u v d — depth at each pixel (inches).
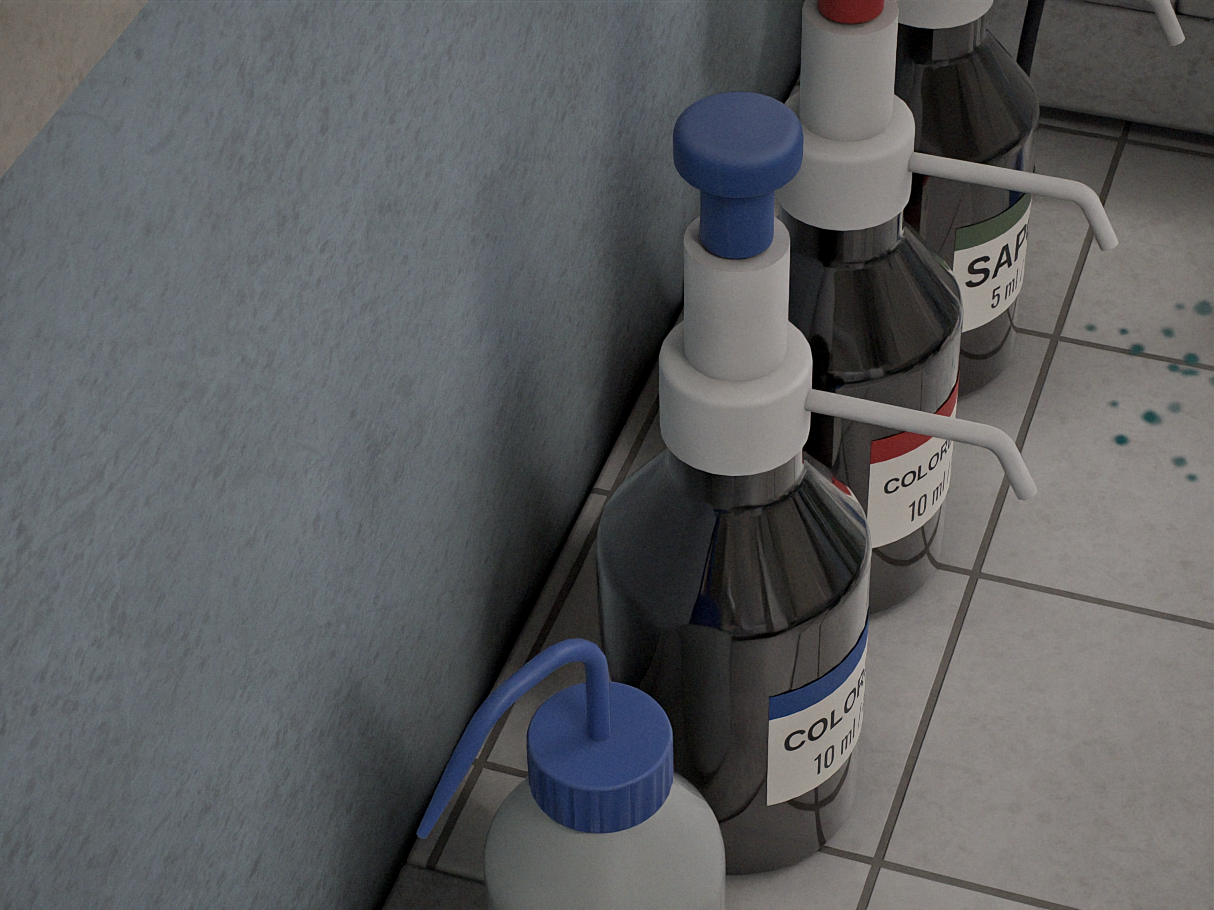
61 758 26.44
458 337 35.51
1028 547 41.51
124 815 28.21
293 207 29.19
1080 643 39.99
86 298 24.89
